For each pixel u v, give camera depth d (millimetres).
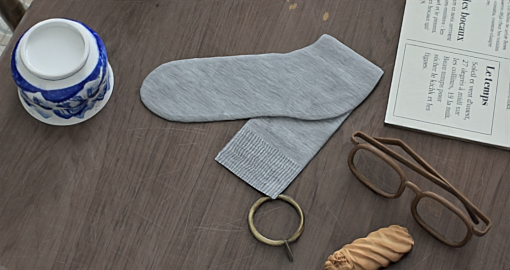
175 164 817
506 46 871
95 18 882
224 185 809
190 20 883
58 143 824
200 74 855
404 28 877
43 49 802
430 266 780
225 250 783
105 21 880
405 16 883
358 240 774
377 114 842
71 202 800
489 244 790
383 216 799
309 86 849
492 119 837
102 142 825
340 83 851
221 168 816
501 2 892
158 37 874
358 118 840
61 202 799
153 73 854
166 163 817
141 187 807
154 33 876
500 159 825
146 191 805
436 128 832
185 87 848
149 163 817
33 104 817
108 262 777
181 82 850
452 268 780
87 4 889
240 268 777
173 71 855
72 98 797
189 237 788
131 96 846
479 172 819
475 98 846
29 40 804
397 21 886
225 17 885
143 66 860
